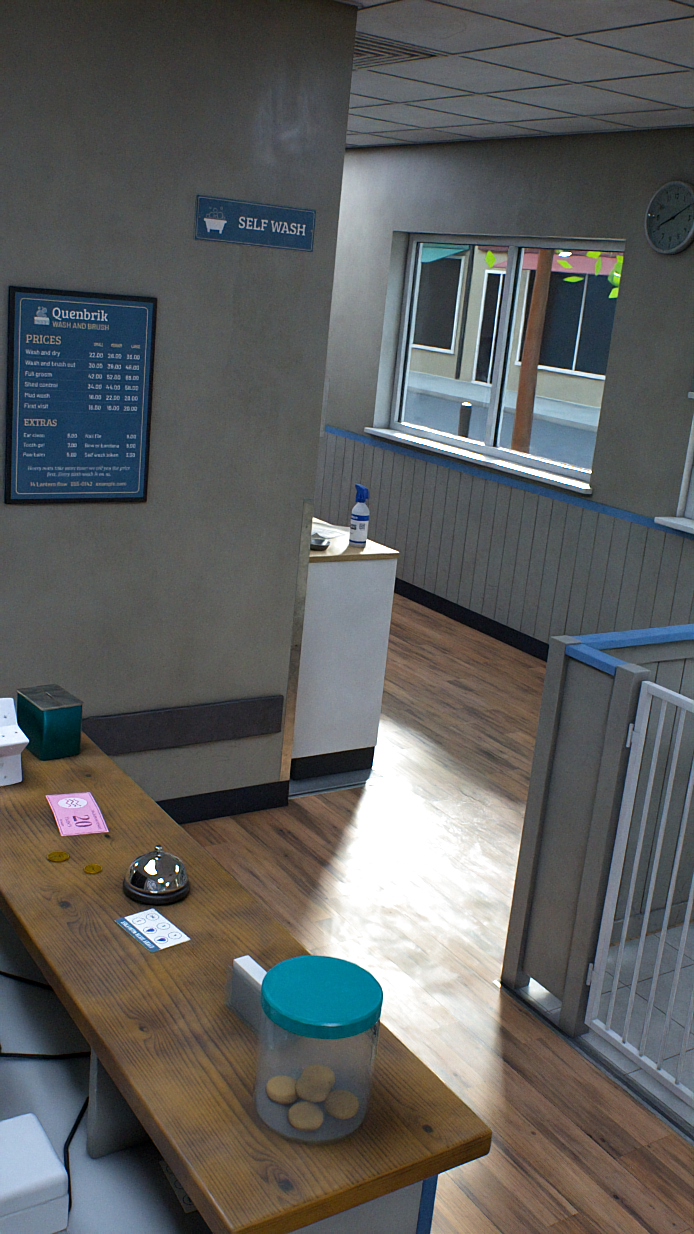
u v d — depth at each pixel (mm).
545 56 4273
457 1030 3211
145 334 3661
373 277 7681
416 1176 1137
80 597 3800
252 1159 1111
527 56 4304
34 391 3527
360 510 4611
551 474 6523
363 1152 1134
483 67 4598
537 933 3347
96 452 3681
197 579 4008
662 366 5739
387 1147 1143
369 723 4801
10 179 3343
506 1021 3272
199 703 4146
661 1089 3052
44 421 3568
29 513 3636
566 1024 3243
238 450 3958
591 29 3781
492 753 5171
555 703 3195
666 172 5641
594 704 3100
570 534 6329
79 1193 1319
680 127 5555
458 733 5365
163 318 3694
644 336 5820
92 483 3701
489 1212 2586
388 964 3490
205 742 4203
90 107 3406
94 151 3445
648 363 5811
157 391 3749
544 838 3296
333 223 3916
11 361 3468
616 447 6022
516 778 4928
